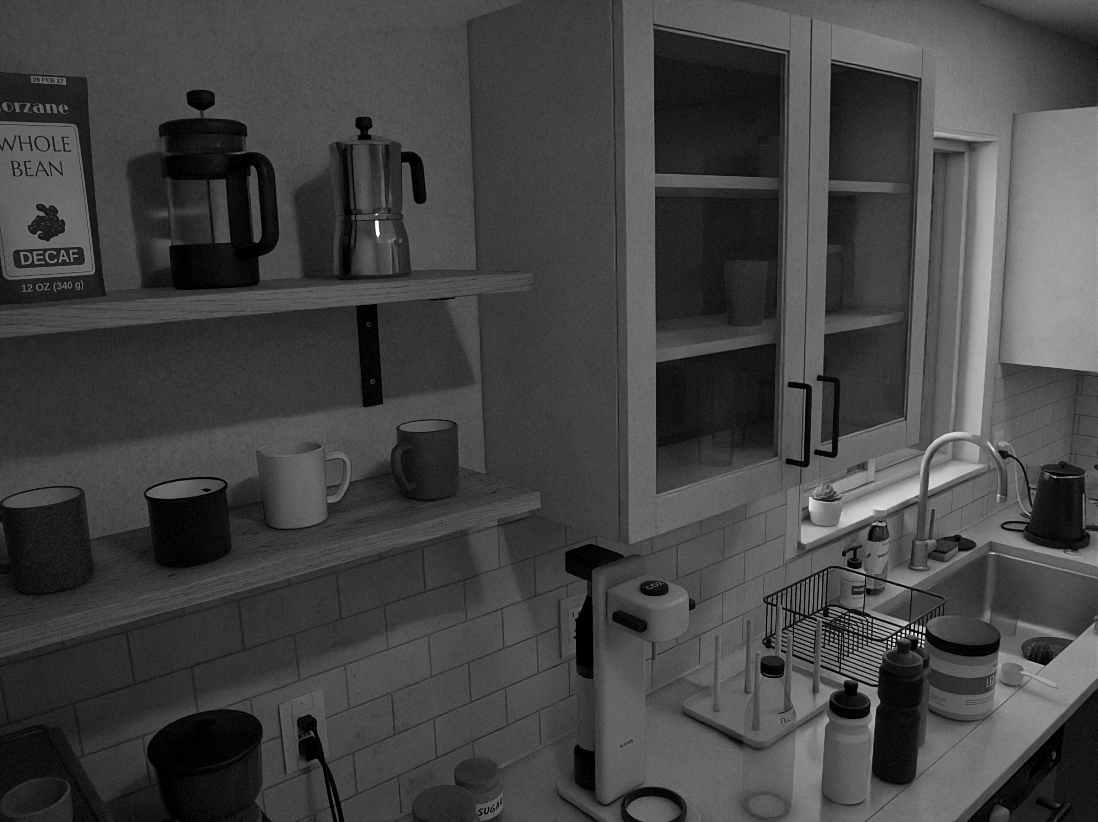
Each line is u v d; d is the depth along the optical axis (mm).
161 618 1144
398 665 1401
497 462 1441
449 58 1319
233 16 1105
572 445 1293
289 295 958
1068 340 2571
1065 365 2588
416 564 1397
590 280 1211
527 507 1224
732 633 1984
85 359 1050
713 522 1880
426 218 1333
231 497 1194
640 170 1151
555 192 1237
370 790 1398
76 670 1081
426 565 1410
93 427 1067
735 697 1779
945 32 2267
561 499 1331
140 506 1116
